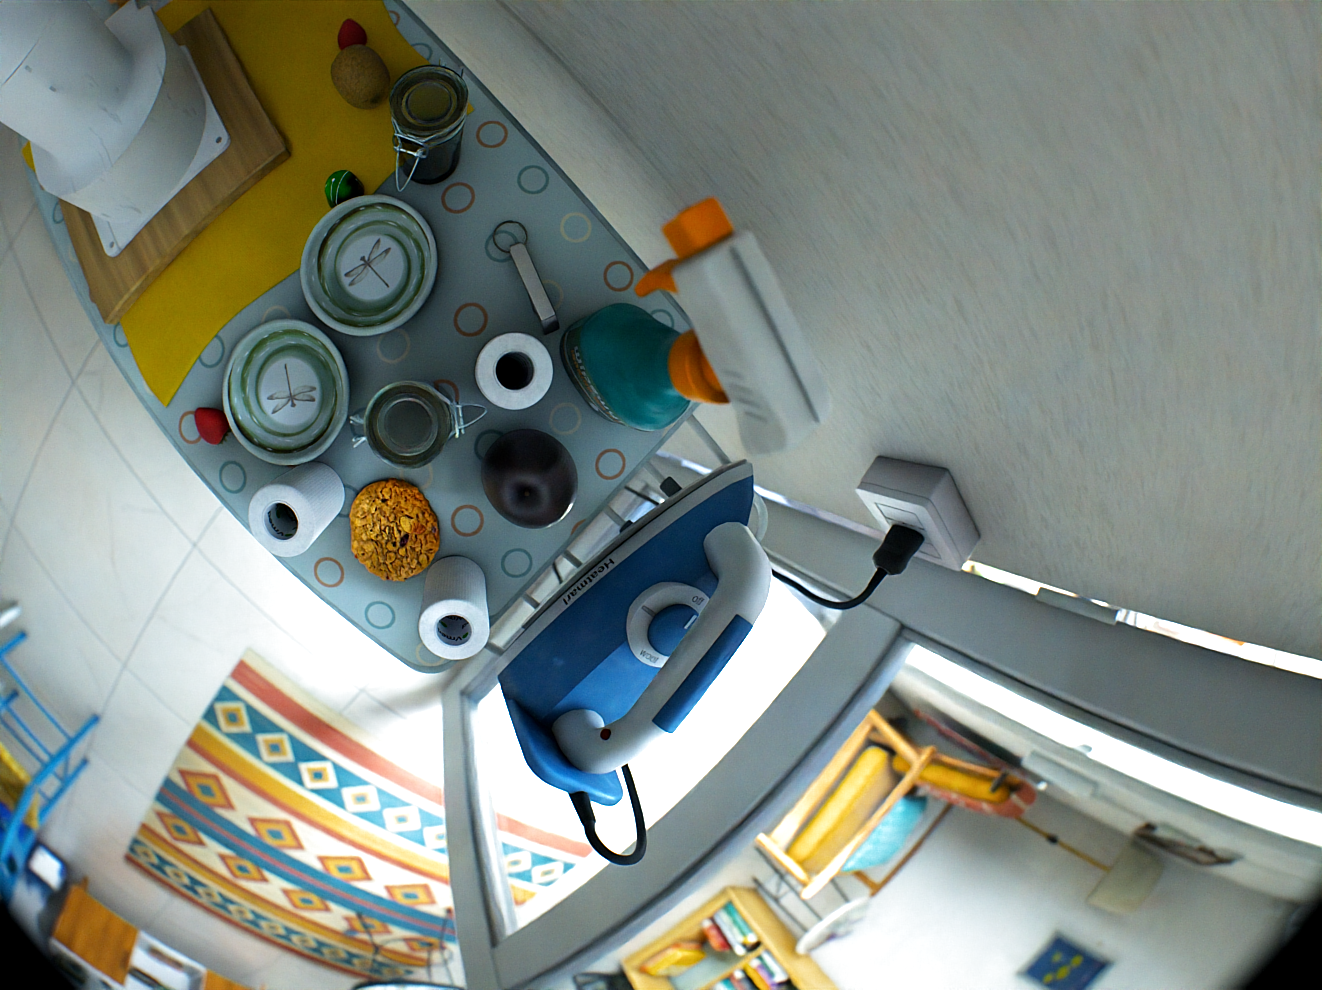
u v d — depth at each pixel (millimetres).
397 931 950
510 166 321
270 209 252
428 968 839
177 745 722
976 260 192
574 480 304
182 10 184
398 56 278
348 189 259
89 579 647
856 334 307
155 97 141
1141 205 109
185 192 209
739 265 141
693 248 141
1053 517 266
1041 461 244
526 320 333
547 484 279
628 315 257
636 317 253
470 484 322
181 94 166
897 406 330
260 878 754
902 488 354
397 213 278
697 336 167
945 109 149
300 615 942
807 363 155
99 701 598
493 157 316
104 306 186
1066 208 137
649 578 328
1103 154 109
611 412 294
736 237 141
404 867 1001
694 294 149
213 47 198
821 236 262
